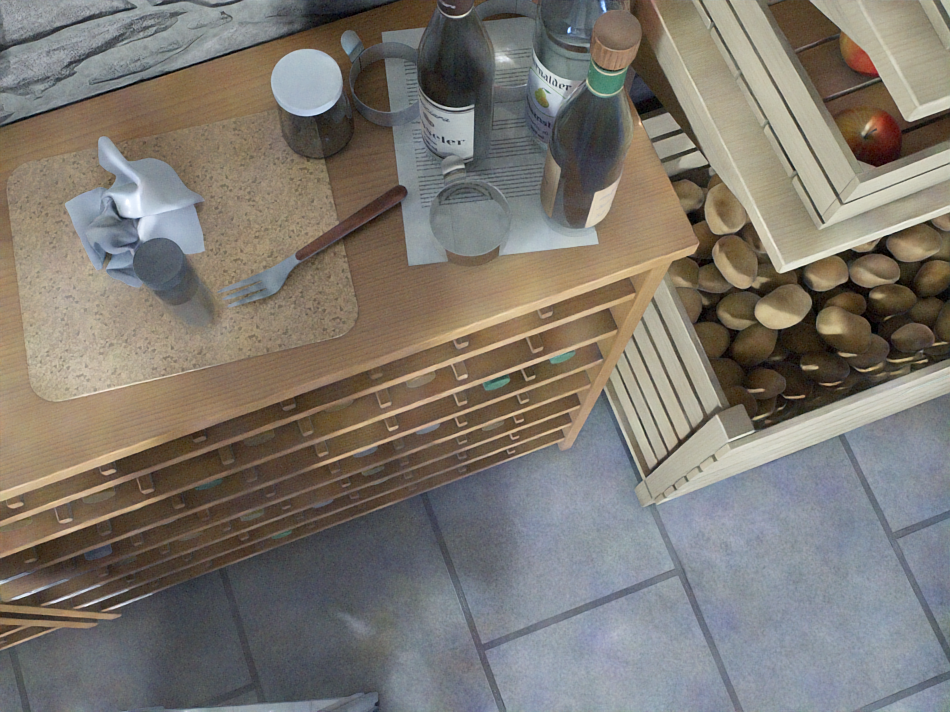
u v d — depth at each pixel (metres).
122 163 0.845
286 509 1.464
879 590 1.782
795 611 1.771
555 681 1.736
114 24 0.867
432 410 1.250
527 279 0.884
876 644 1.755
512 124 0.929
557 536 1.809
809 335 1.465
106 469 0.963
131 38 0.892
